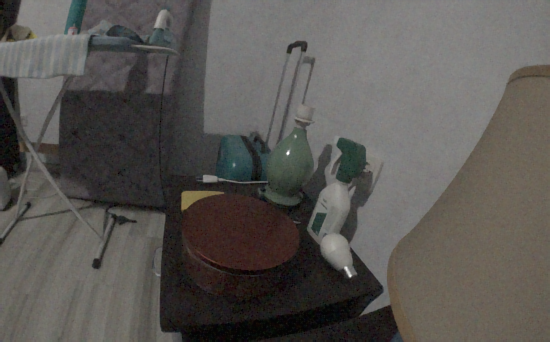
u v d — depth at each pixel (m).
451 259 0.097
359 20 0.531
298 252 0.430
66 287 0.574
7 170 0.942
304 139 0.539
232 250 0.295
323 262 0.416
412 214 0.369
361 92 0.535
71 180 0.981
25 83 0.839
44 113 0.989
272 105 1.187
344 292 0.350
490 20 0.190
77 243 0.787
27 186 0.930
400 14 0.388
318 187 0.700
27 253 0.583
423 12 0.326
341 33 0.618
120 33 0.555
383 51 0.454
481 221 0.086
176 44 0.711
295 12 0.988
